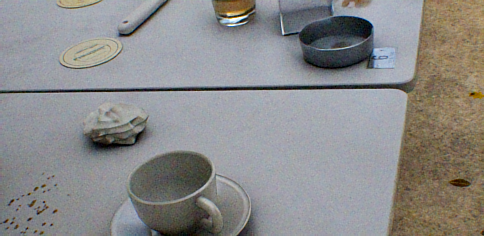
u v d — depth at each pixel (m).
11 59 1.250
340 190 0.852
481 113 2.249
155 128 1.014
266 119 0.991
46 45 1.273
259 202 0.856
